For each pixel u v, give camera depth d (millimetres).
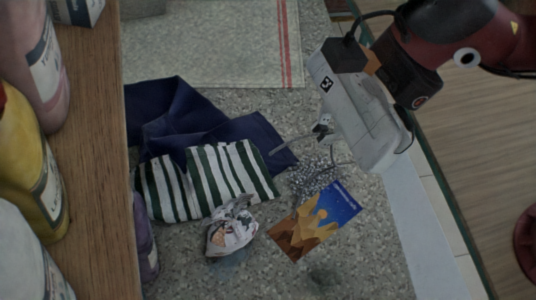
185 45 1299
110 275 557
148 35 1309
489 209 1123
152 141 1110
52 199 517
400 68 733
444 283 1734
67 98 644
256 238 1081
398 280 1053
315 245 1080
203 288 1026
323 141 846
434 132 1209
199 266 1046
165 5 1324
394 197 1878
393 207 1859
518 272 1056
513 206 1129
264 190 1120
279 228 1093
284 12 1368
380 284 1048
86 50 697
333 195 1127
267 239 1082
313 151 1184
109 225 584
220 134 1175
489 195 1139
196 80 1251
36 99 575
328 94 835
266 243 1077
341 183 1150
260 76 1266
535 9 2298
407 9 717
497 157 1187
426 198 1882
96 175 612
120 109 656
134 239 581
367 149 777
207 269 1045
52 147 625
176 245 1064
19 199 478
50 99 589
